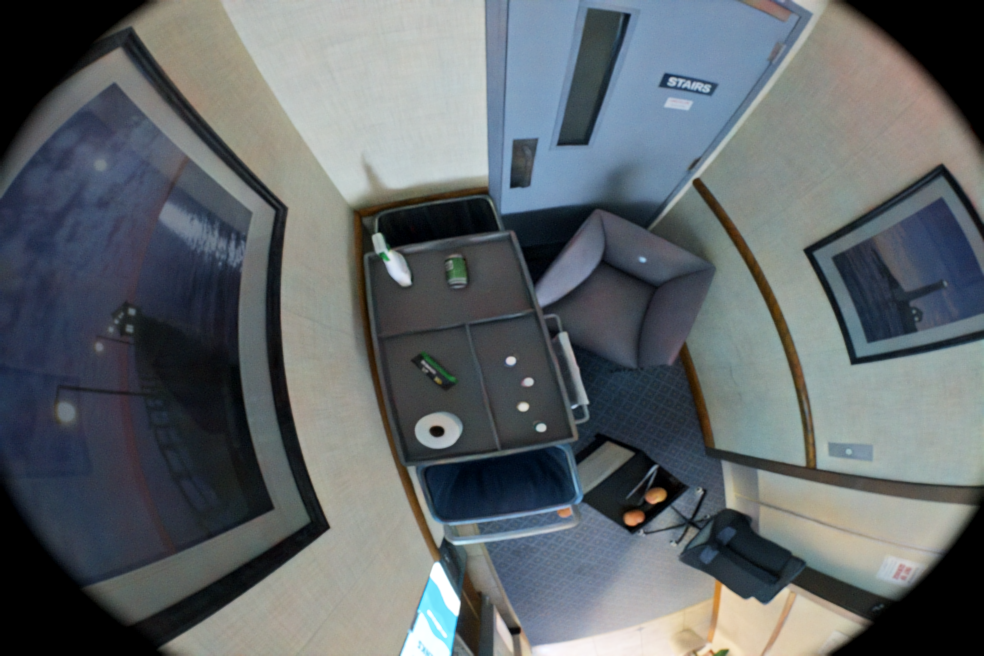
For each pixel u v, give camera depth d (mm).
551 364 887
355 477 599
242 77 334
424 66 536
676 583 1341
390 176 992
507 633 1062
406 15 348
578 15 380
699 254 1477
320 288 741
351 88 555
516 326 947
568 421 827
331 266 840
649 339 1320
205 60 205
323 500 443
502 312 960
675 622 1159
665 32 409
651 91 676
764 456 1168
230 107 337
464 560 1316
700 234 1411
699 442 1717
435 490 876
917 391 398
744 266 1182
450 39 454
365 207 1146
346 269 961
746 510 1399
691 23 351
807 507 896
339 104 601
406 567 571
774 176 815
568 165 1089
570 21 405
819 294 810
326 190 869
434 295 976
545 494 921
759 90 581
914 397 406
